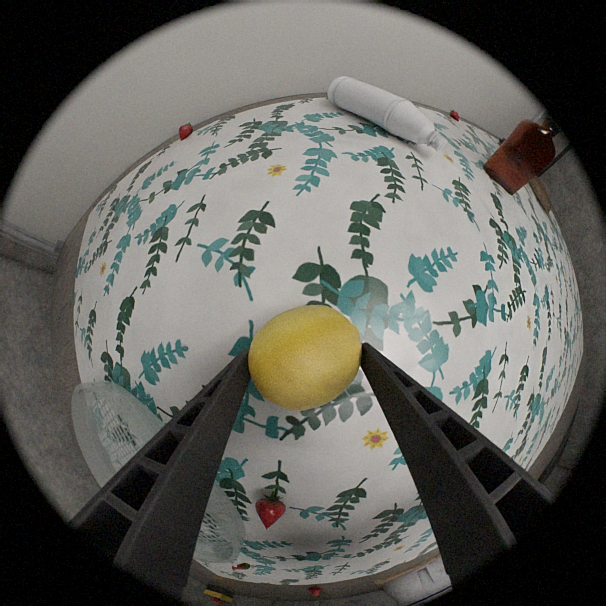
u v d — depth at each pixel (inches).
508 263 5.39
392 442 4.86
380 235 5.83
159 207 6.58
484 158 6.66
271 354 3.20
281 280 5.74
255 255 5.85
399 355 5.25
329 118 7.05
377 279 5.63
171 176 6.90
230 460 4.97
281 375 3.08
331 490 4.62
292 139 6.76
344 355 3.32
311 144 6.64
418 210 5.94
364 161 6.37
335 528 4.23
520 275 5.32
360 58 4.10
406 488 4.44
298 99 7.72
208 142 7.15
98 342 5.83
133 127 4.85
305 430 5.01
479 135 7.34
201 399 2.24
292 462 4.91
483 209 5.84
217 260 5.95
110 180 7.50
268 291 5.66
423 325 5.35
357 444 4.93
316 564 3.55
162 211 6.52
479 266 5.52
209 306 5.75
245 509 4.55
